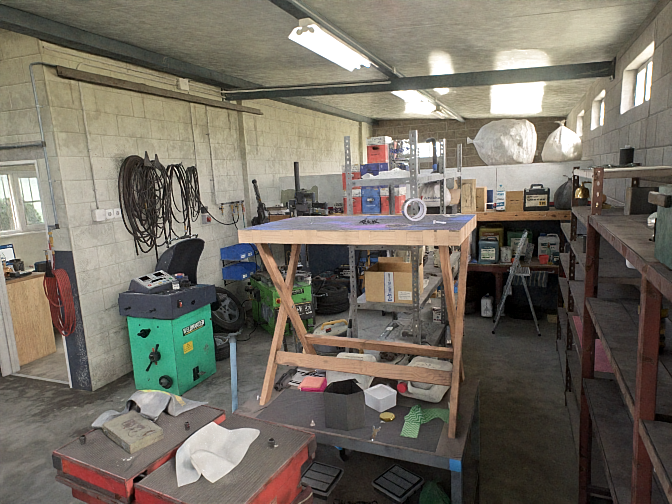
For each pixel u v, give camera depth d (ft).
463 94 22.220
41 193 13.238
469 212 18.259
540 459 9.677
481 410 11.669
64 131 12.920
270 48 13.838
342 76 18.101
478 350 15.455
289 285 8.178
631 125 11.472
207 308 14.195
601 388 7.328
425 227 6.111
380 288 8.739
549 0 9.411
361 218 7.766
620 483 5.199
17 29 11.238
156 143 16.028
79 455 5.914
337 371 7.351
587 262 7.384
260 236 6.856
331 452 8.611
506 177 19.273
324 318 19.677
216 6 10.181
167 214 16.035
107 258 14.266
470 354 15.155
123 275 14.833
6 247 20.178
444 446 6.138
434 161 15.609
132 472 5.495
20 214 21.715
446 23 11.009
